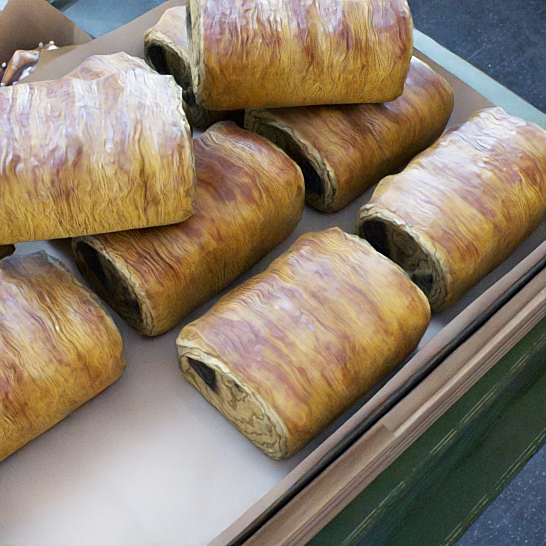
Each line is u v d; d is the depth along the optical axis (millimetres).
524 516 1540
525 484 1574
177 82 521
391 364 418
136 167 381
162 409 423
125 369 434
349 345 396
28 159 378
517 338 485
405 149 494
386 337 405
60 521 390
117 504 395
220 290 449
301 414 382
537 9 2339
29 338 387
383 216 438
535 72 2196
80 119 387
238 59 432
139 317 433
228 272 443
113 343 399
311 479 444
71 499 395
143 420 419
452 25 2280
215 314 405
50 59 578
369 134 475
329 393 391
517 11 2329
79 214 387
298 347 393
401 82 460
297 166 449
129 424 418
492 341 444
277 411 382
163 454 410
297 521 386
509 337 462
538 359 552
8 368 379
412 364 415
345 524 432
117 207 389
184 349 406
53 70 506
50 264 414
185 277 416
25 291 399
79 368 391
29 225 388
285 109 477
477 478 609
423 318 417
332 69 445
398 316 411
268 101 455
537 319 494
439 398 426
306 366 390
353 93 460
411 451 456
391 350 409
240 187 432
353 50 438
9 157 377
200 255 420
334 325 399
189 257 417
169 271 410
